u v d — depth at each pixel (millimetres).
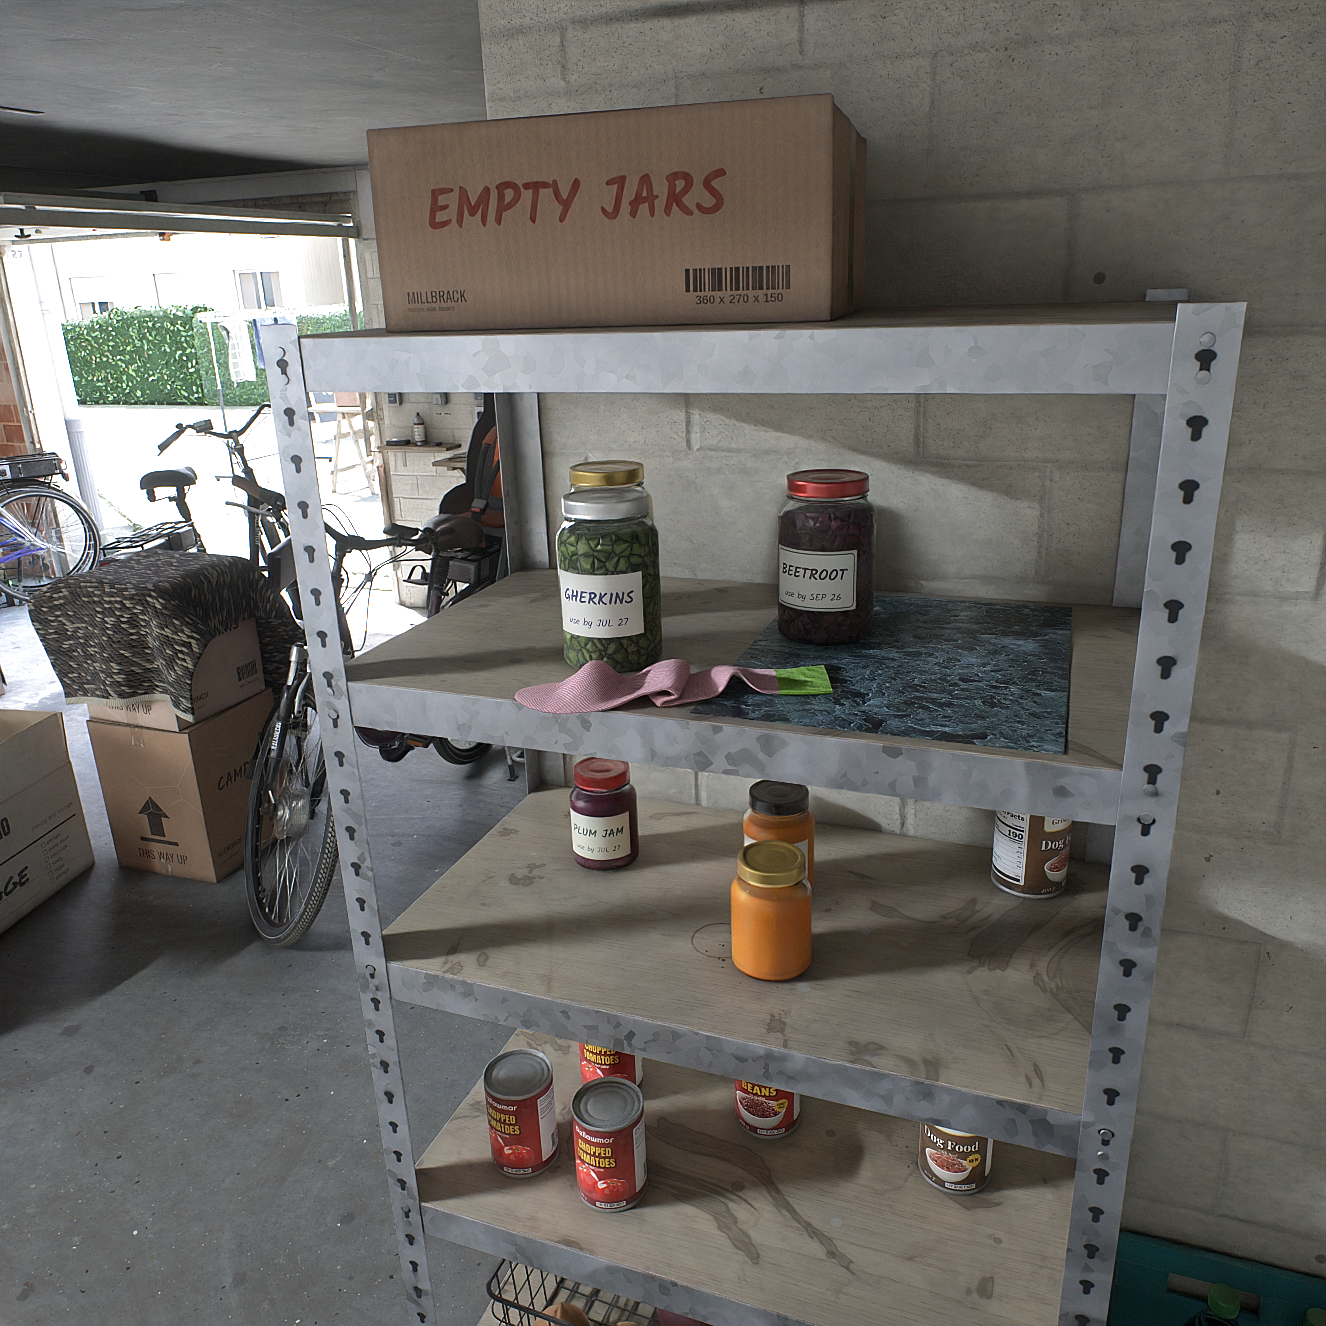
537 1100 1131
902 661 934
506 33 1105
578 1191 1132
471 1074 2417
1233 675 1053
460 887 1155
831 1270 1036
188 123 3806
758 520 1177
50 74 2906
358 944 1035
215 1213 2075
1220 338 618
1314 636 1017
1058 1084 846
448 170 809
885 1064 874
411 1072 2430
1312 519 986
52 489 6362
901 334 681
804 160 744
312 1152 2214
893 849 1200
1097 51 930
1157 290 968
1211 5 892
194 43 2612
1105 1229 837
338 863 3331
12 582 6837
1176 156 934
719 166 759
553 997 971
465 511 3764
